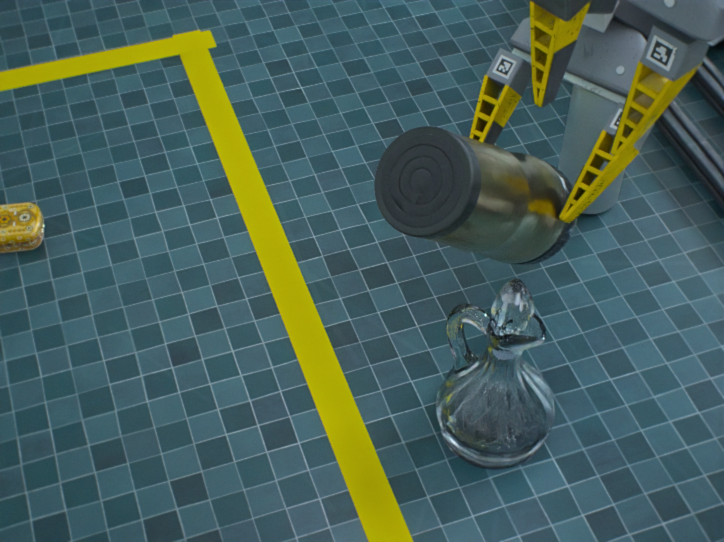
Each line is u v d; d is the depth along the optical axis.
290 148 1.043
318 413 0.845
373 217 0.984
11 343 0.888
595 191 0.761
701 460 0.819
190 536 0.776
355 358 0.880
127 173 1.020
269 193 1.003
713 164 1.007
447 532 0.779
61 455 0.819
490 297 0.923
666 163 1.032
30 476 0.808
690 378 0.868
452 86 1.105
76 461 0.816
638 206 0.994
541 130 1.062
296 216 0.984
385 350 0.885
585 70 0.759
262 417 0.842
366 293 0.925
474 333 0.897
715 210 0.991
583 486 0.804
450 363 0.877
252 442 0.828
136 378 0.866
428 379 0.867
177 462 0.816
